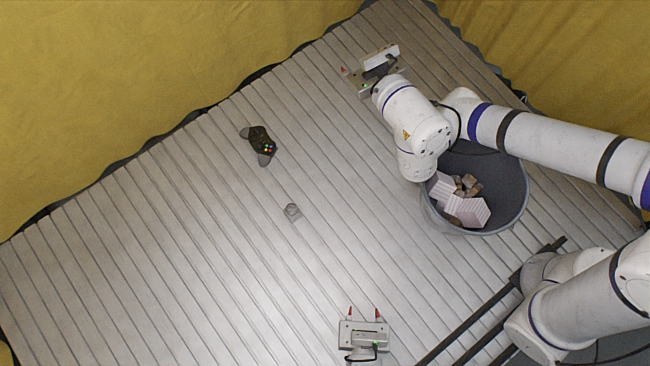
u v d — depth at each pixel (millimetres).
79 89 1141
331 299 1396
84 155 1380
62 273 1406
